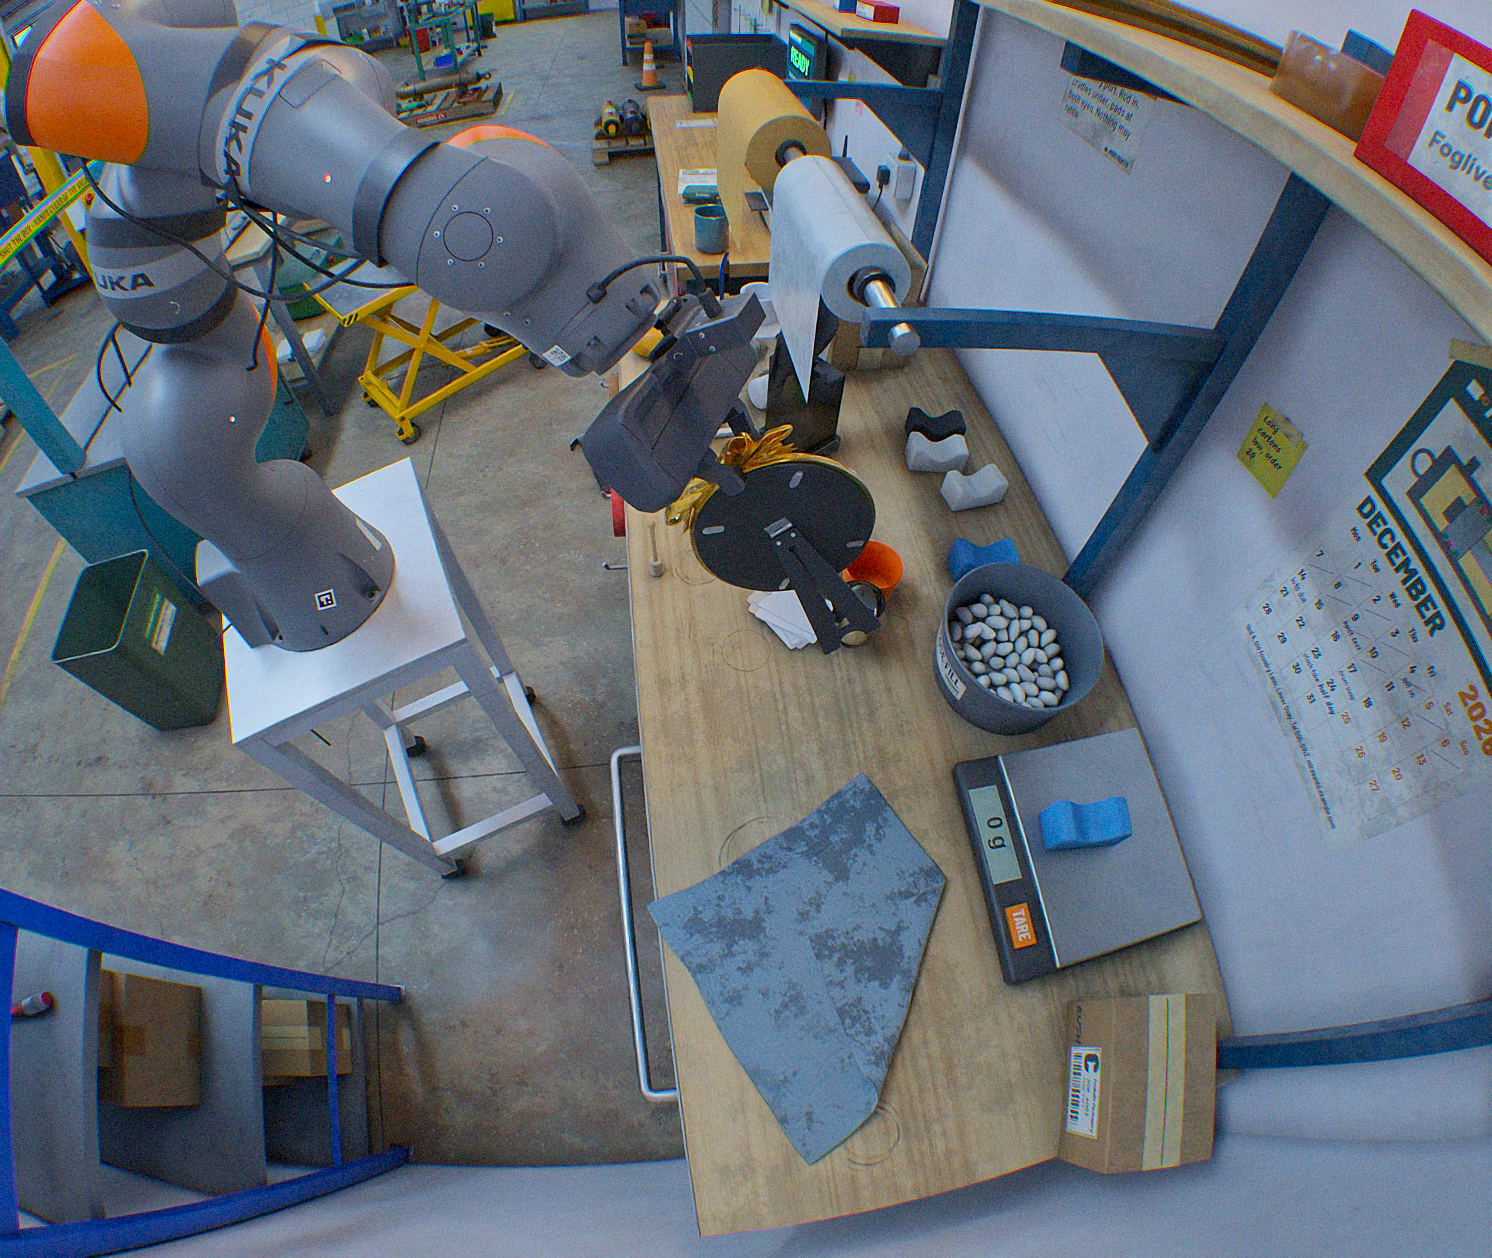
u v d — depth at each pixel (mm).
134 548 1598
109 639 1560
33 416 1108
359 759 1723
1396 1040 348
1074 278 854
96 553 1570
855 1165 579
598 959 1476
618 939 1503
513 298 377
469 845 1432
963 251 1176
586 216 389
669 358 460
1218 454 649
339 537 819
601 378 2590
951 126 1033
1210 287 598
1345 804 498
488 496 2243
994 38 849
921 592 971
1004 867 724
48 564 2106
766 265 1417
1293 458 537
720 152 966
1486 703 336
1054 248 883
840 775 822
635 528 1027
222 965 803
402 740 1566
